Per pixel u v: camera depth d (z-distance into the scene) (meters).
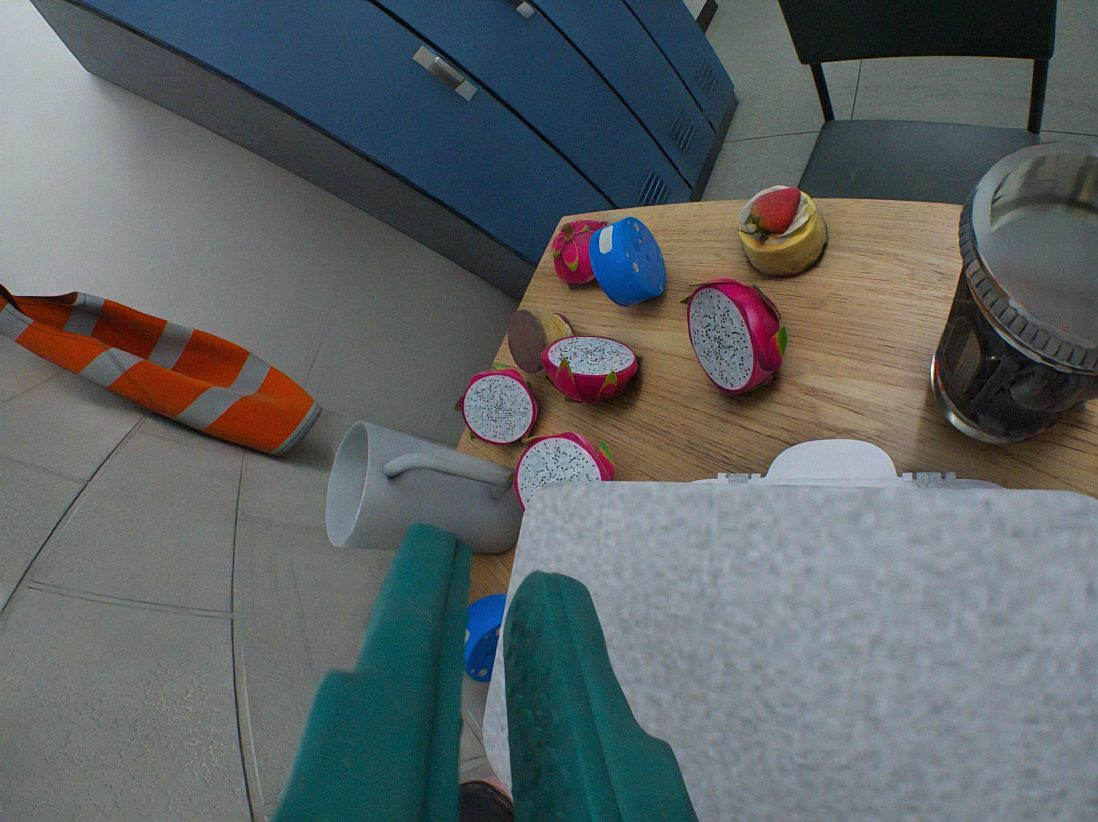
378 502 0.314
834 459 0.239
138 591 0.235
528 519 0.163
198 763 0.147
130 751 0.122
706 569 0.107
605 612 0.127
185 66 0.407
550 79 0.833
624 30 0.906
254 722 0.203
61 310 0.382
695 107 1.185
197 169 0.714
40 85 0.350
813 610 0.084
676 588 0.112
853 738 0.067
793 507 0.095
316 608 0.366
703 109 1.213
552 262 0.574
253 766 0.170
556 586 0.064
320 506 0.586
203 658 0.225
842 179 0.539
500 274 1.205
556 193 0.958
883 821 0.053
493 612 0.349
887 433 0.231
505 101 0.788
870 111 0.949
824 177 0.564
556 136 0.901
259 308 0.941
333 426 1.029
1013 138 0.336
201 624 0.254
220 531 0.387
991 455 0.178
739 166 1.284
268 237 0.899
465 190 0.808
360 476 0.413
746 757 0.082
